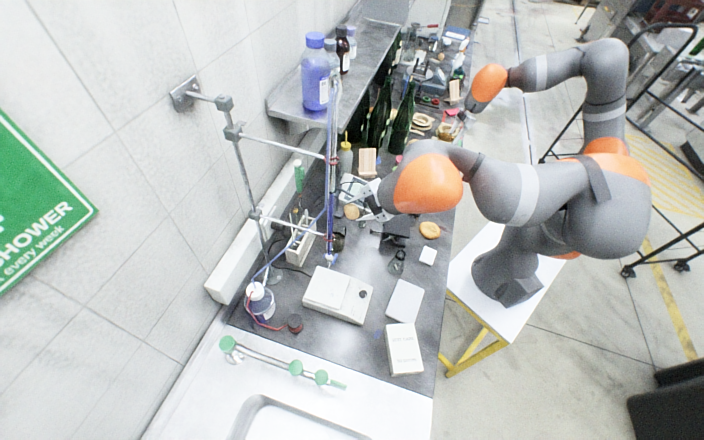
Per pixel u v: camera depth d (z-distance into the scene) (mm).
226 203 804
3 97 325
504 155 3055
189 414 810
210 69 604
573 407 1686
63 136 387
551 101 3824
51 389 474
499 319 1198
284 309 1006
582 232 627
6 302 382
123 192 492
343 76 1005
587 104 1200
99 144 433
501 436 1575
